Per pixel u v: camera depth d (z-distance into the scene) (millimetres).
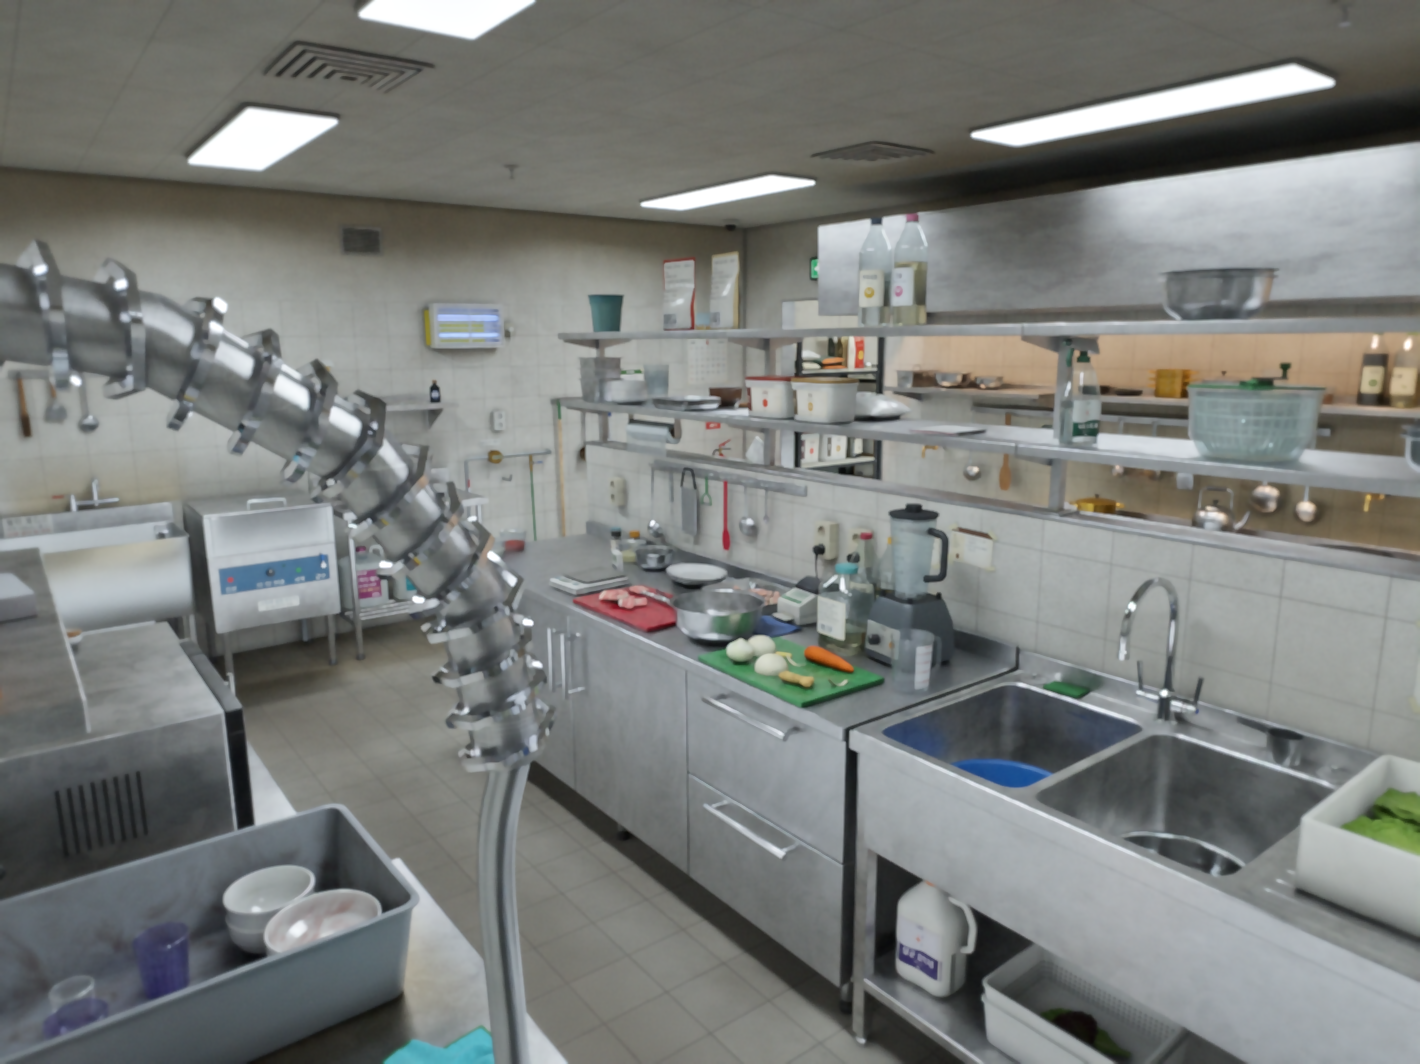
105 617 4526
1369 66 2979
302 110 3454
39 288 198
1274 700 2123
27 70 2926
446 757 4079
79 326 204
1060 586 2521
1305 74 2968
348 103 3357
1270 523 4495
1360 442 4158
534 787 3800
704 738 2743
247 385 226
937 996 2280
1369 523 4169
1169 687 2252
